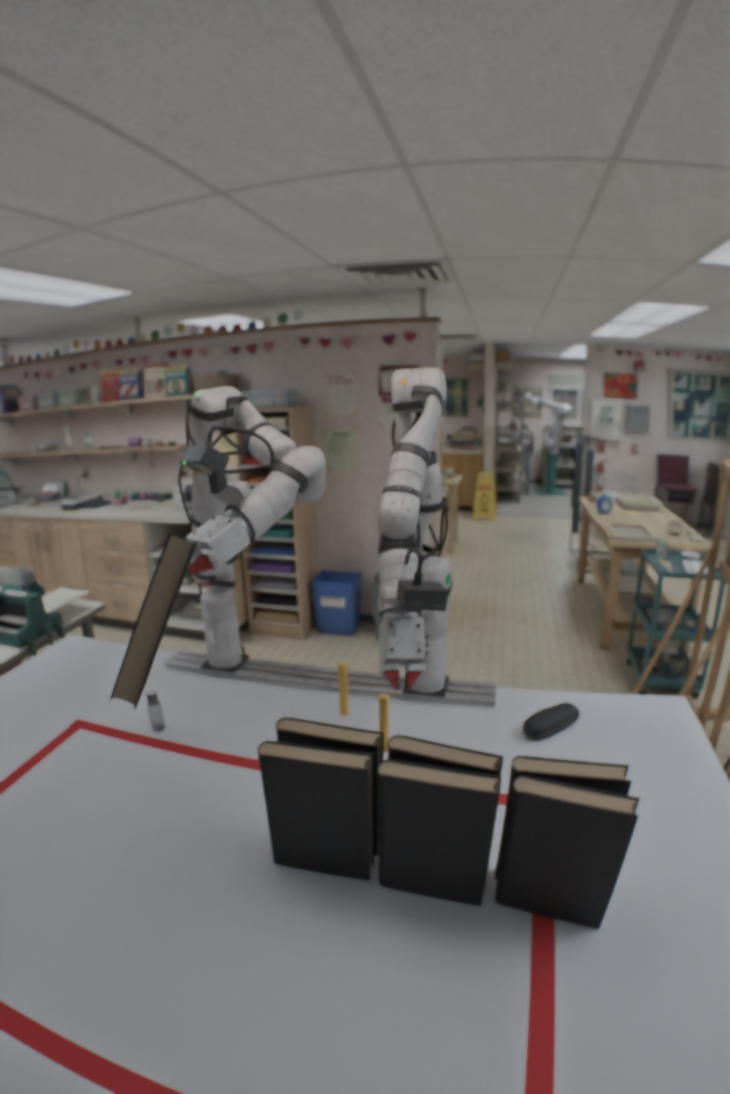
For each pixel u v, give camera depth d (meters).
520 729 1.163
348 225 1.987
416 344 3.373
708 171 1.198
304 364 3.602
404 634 0.877
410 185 1.557
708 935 0.596
